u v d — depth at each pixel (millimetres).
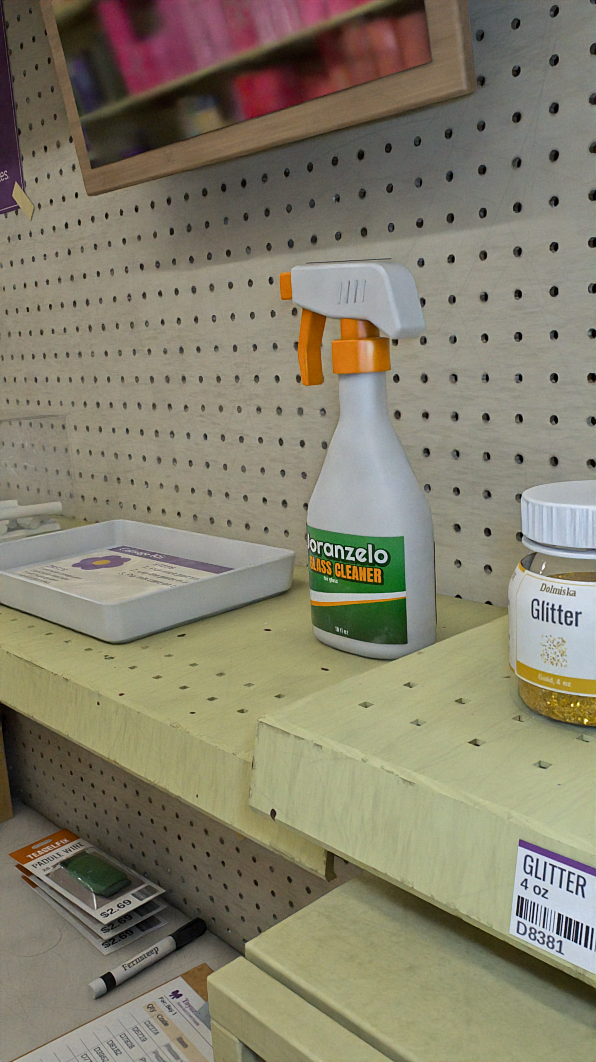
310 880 842
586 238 536
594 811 265
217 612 643
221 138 653
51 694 554
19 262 1022
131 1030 840
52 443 1043
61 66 754
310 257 699
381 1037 281
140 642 596
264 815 342
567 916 250
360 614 536
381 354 521
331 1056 276
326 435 722
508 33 548
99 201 888
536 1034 278
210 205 772
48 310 996
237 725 461
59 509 921
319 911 343
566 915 250
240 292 764
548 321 564
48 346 1010
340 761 313
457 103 582
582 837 252
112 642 595
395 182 628
